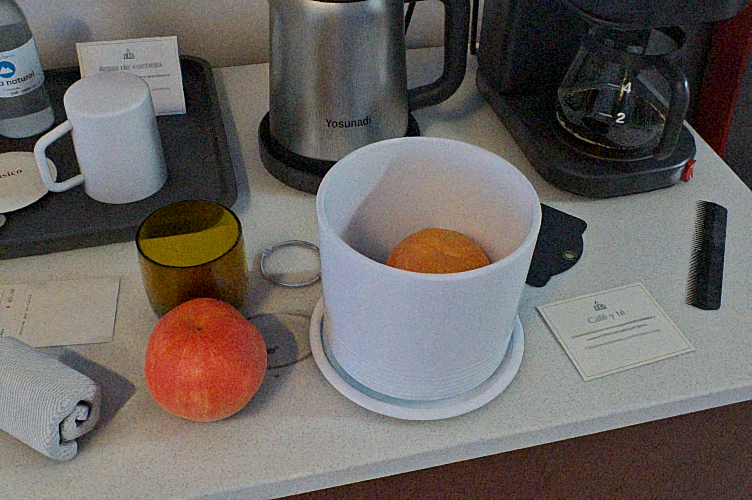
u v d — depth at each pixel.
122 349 0.602
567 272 0.680
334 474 0.537
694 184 0.778
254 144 0.805
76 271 0.663
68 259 0.673
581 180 0.736
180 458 0.534
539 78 0.823
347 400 0.574
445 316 0.498
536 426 0.562
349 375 0.587
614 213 0.740
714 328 0.636
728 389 0.593
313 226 0.714
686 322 0.640
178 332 0.519
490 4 0.808
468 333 0.516
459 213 0.614
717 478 0.729
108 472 0.524
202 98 0.854
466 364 0.542
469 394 0.577
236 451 0.539
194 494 0.515
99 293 0.644
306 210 0.730
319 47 0.665
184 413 0.522
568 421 0.567
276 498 0.565
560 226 0.722
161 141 0.735
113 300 0.638
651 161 0.751
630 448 0.645
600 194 0.744
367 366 0.551
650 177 0.745
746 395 0.606
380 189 0.600
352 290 0.508
